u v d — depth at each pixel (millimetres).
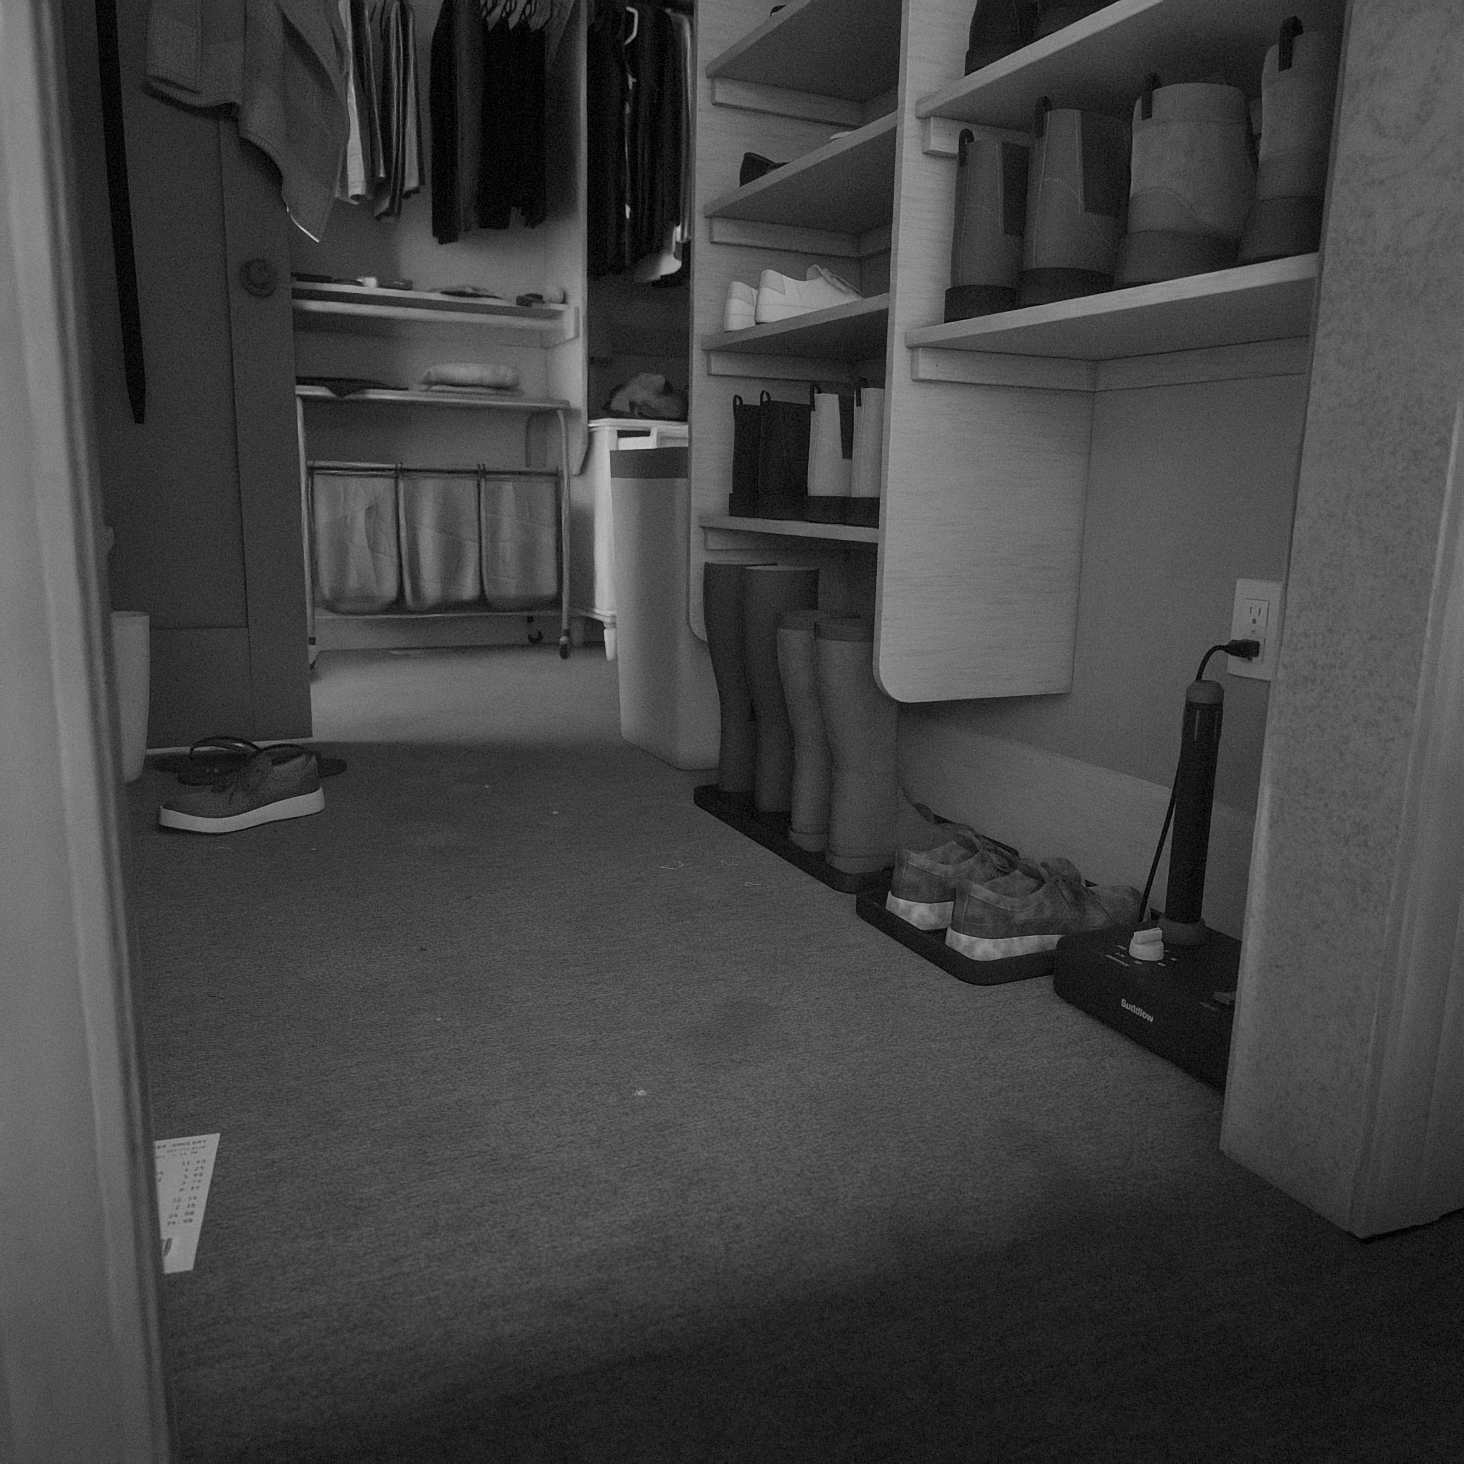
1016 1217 935
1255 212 1007
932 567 1561
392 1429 713
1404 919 869
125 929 516
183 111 2227
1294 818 943
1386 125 837
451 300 3657
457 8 3385
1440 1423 736
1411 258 826
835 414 1699
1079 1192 971
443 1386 748
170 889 1633
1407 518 841
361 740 2591
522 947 1457
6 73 434
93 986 504
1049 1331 809
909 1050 1211
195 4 2151
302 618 2480
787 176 1719
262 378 2362
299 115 2336
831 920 1571
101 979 505
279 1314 809
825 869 1704
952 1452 705
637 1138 1037
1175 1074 1173
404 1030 1230
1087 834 1670
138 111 2195
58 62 477
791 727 1834
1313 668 918
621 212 3723
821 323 1663
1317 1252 900
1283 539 1364
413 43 3349
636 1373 762
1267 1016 979
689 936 1505
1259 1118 993
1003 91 1331
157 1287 573
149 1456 552
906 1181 981
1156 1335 807
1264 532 1386
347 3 3299
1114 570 1609
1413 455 834
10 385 451
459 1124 1053
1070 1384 761
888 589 1539
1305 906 939
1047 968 1399
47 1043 498
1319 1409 745
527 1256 875
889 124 1479
